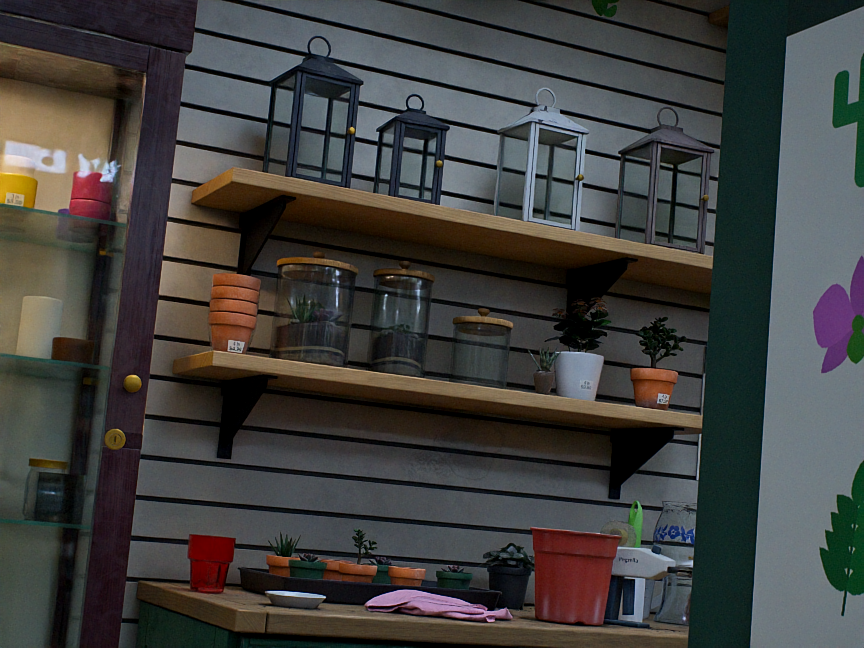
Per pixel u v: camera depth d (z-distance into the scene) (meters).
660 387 3.109
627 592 2.731
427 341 3.091
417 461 3.059
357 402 3.022
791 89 1.049
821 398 0.975
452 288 3.125
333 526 2.971
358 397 3.015
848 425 0.948
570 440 3.215
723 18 3.416
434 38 3.154
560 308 3.231
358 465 3.004
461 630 2.411
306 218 2.936
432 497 3.067
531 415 3.088
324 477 2.979
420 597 2.508
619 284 3.300
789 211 1.032
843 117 0.993
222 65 2.950
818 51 1.027
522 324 3.189
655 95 3.381
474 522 3.103
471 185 3.164
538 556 2.647
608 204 3.305
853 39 0.995
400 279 2.886
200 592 2.602
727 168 1.113
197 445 2.867
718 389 1.086
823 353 0.979
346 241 3.032
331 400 2.999
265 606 2.347
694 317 3.377
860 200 0.967
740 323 1.073
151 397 2.836
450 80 3.163
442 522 3.081
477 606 2.533
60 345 2.551
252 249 2.889
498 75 3.213
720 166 1.122
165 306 2.862
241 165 2.950
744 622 1.022
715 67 3.459
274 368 2.670
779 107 1.066
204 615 2.394
